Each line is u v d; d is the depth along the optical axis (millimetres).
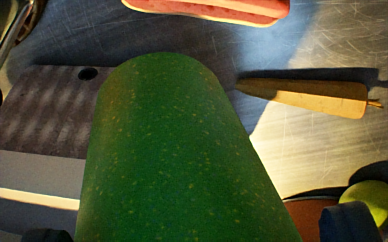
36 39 394
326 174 486
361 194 445
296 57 362
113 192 114
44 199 305
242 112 427
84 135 336
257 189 116
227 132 131
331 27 331
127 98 139
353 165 464
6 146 334
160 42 374
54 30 382
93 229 110
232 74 390
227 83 400
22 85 385
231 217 103
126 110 135
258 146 465
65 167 315
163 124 126
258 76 387
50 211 320
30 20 361
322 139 439
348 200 453
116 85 148
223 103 145
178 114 130
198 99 138
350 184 494
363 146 437
